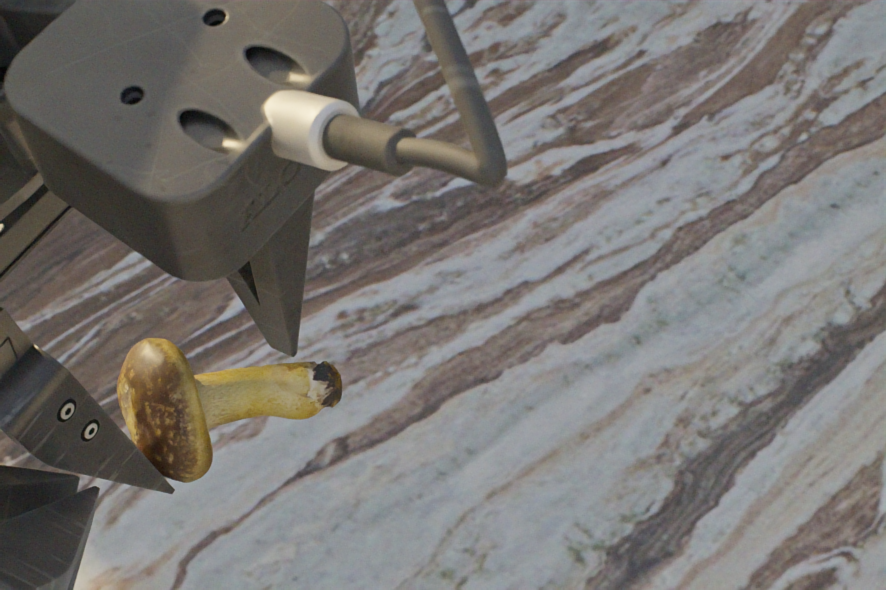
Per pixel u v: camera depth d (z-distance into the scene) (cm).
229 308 67.5
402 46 75.4
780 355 65.0
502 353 65.7
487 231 69.1
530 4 76.6
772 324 65.8
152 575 60.7
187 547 61.3
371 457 63.2
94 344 66.8
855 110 72.1
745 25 75.3
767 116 72.1
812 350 65.0
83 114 23.2
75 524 29.7
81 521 30.1
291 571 60.6
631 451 62.8
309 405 39.3
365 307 67.2
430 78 74.2
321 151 22.4
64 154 23.3
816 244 68.0
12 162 29.1
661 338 65.7
